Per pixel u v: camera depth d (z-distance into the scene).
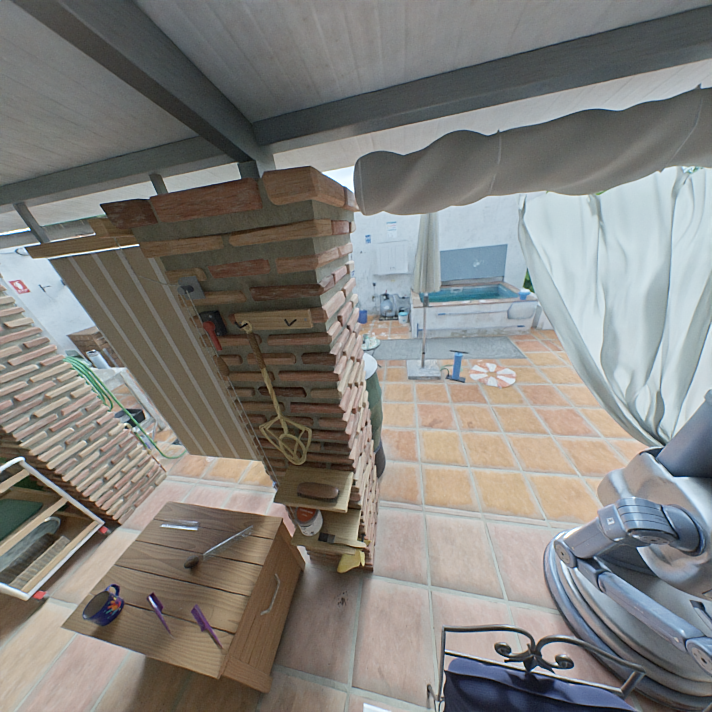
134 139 0.621
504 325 3.935
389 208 0.679
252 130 0.596
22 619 1.424
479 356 3.491
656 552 0.839
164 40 0.375
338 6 0.361
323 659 1.159
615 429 2.126
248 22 0.372
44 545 1.609
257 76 0.467
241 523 1.208
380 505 1.774
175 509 1.315
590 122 0.520
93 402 1.710
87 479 1.673
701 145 0.498
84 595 1.494
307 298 0.592
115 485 1.832
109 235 0.528
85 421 1.659
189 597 0.971
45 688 1.178
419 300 4.303
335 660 1.152
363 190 0.640
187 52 0.411
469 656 0.657
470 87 0.496
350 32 0.400
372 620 1.256
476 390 2.824
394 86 0.515
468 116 0.638
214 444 1.435
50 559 1.532
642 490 0.912
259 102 0.532
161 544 1.163
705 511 0.719
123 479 1.880
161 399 1.291
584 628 1.074
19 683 1.202
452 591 1.320
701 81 0.579
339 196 0.565
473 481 1.856
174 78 0.391
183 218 0.492
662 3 0.394
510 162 0.559
